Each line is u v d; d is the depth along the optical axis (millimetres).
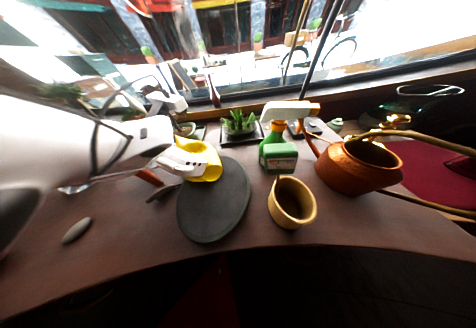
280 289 676
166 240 244
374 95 518
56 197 355
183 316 663
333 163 245
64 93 313
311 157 342
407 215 243
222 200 252
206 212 239
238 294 679
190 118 530
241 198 250
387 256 744
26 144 109
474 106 610
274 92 544
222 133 464
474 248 221
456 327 643
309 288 675
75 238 273
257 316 640
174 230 253
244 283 697
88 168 138
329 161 254
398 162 210
